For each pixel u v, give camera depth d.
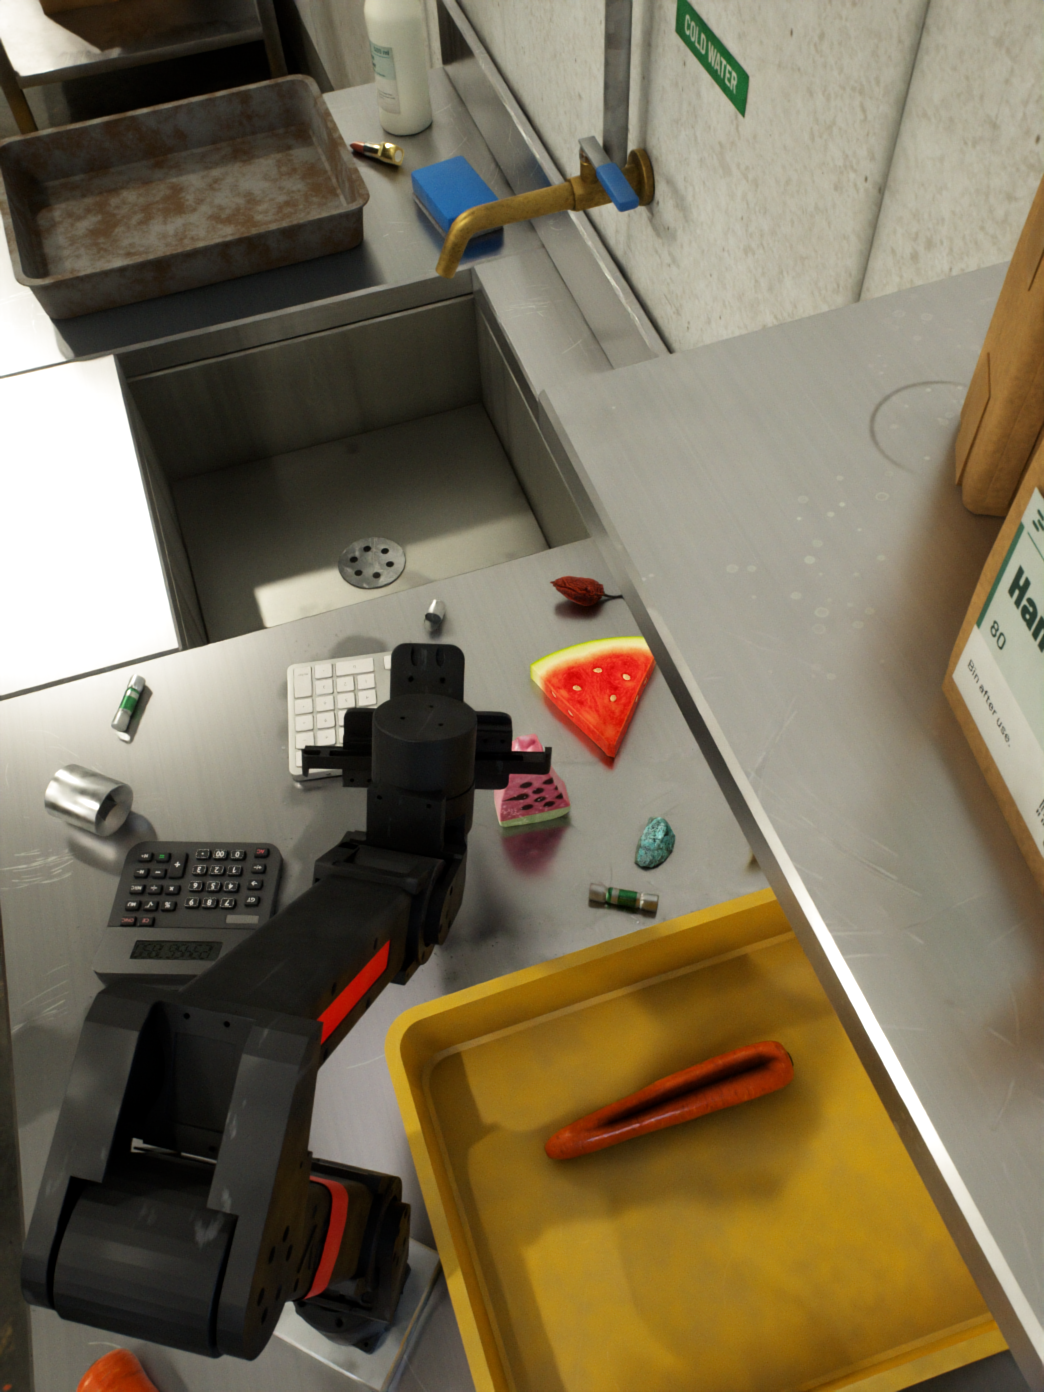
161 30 3.022
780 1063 0.826
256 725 1.053
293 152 1.544
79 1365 0.783
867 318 0.544
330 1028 0.535
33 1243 0.441
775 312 0.924
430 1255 0.789
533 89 1.353
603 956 0.850
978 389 0.466
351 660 1.079
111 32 3.028
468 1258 0.784
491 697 1.055
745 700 0.432
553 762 1.013
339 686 1.060
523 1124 0.843
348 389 1.487
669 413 0.518
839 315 0.546
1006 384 0.424
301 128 1.571
